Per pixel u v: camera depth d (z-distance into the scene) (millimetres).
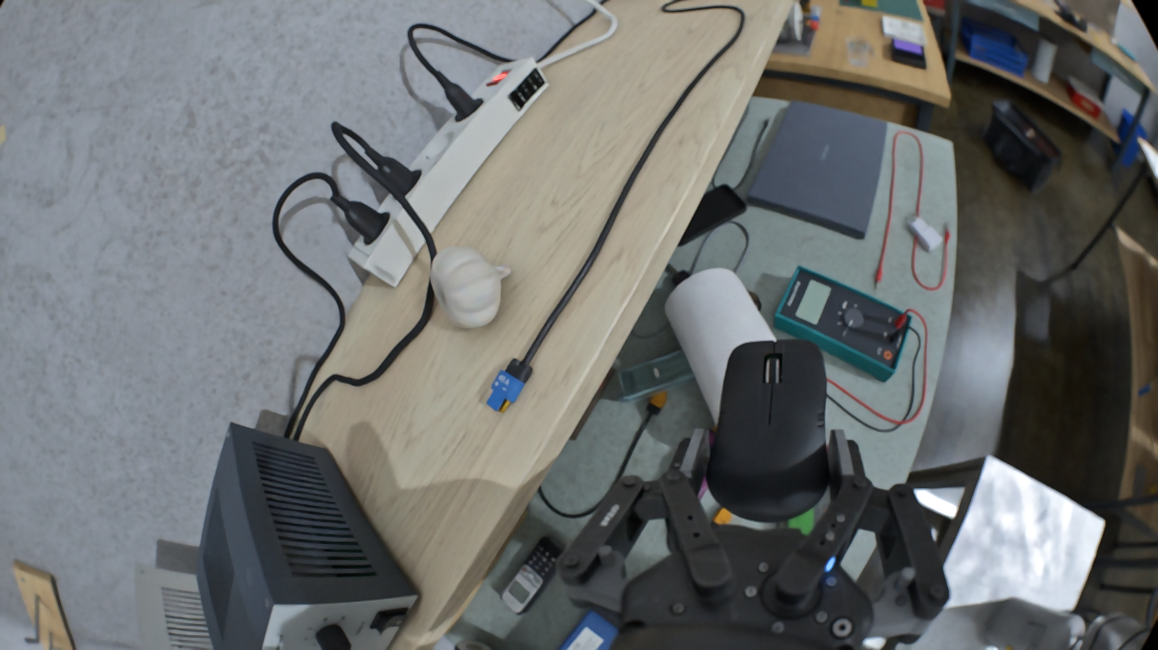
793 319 439
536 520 537
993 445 644
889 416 358
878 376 377
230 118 198
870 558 764
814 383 156
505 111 335
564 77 355
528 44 392
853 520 90
